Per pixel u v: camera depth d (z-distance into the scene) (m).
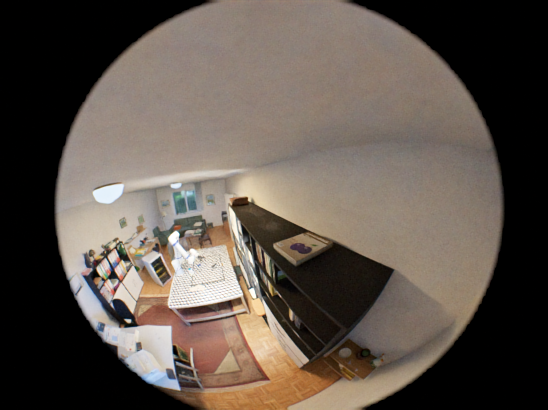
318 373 0.557
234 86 0.136
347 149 0.568
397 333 0.249
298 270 0.528
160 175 0.946
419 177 0.286
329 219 0.773
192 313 1.547
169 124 0.190
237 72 0.102
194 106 0.162
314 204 0.877
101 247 0.746
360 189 0.554
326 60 0.078
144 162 0.384
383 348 0.267
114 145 0.116
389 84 0.081
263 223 1.162
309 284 0.436
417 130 0.178
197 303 1.302
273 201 1.453
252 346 1.121
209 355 0.766
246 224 1.148
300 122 0.315
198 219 5.759
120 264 1.127
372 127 0.274
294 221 1.136
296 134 0.426
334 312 0.288
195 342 0.928
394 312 0.334
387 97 0.116
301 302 0.582
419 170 0.279
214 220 6.423
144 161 0.370
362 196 0.551
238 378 0.462
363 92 0.130
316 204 0.860
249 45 0.054
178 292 1.402
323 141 0.507
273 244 0.724
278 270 0.726
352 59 0.062
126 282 1.082
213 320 1.525
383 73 0.064
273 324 1.062
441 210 0.211
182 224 5.356
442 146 0.156
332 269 0.507
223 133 0.352
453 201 0.157
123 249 1.414
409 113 0.128
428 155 0.226
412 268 0.315
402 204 0.373
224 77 0.107
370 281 0.381
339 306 0.307
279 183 1.267
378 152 0.426
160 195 4.698
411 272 0.315
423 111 0.092
